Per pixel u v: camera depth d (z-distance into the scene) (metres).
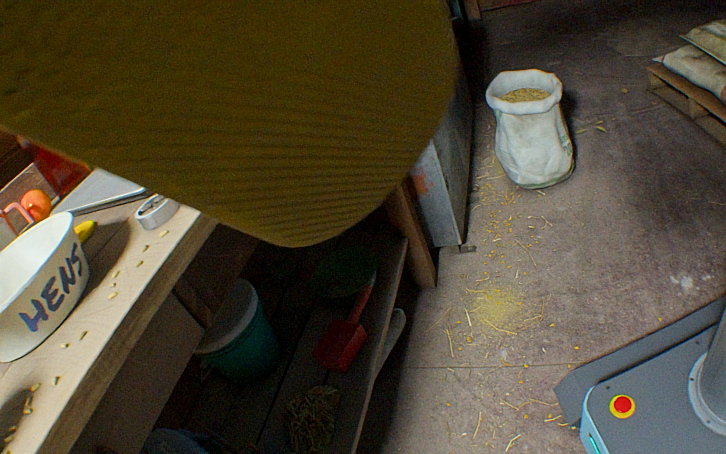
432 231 1.436
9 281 0.438
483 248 1.473
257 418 0.960
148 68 0.074
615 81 2.039
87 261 0.463
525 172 1.550
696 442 0.554
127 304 0.351
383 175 0.173
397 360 1.242
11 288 0.438
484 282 1.352
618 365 0.833
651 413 0.634
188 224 0.429
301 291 1.274
